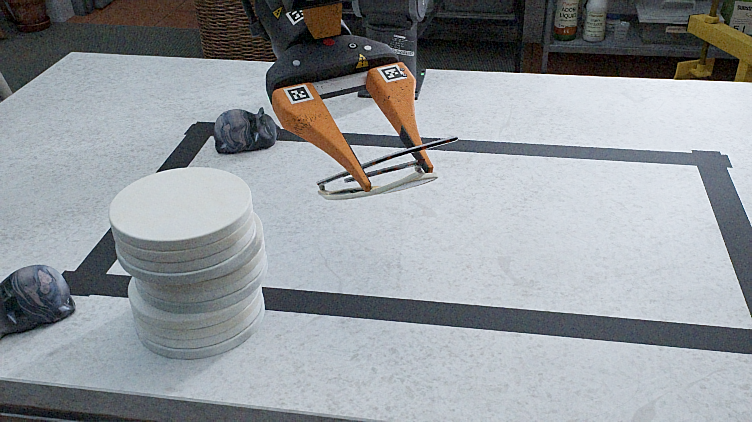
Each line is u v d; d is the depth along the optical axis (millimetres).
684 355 584
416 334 610
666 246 703
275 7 647
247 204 562
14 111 980
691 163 830
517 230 730
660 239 712
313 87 599
